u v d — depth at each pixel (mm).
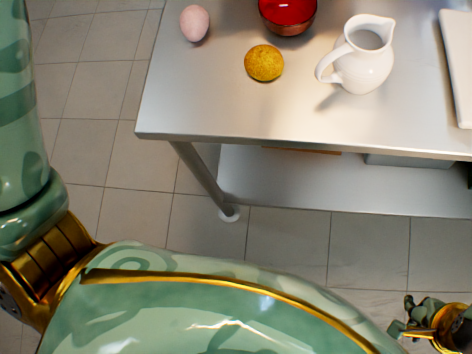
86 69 1881
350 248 1501
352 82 677
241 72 785
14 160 224
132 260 243
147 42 1881
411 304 547
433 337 439
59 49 1947
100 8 1994
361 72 649
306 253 1516
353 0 810
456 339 372
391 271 1456
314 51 781
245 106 763
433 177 1315
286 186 1366
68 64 1907
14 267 243
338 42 666
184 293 212
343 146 725
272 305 208
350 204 1324
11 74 207
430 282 1424
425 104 724
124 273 230
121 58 1872
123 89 1817
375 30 646
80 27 1972
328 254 1506
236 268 242
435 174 1317
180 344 194
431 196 1297
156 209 1632
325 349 191
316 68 646
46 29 2007
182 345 194
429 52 755
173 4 858
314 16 738
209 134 754
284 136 737
